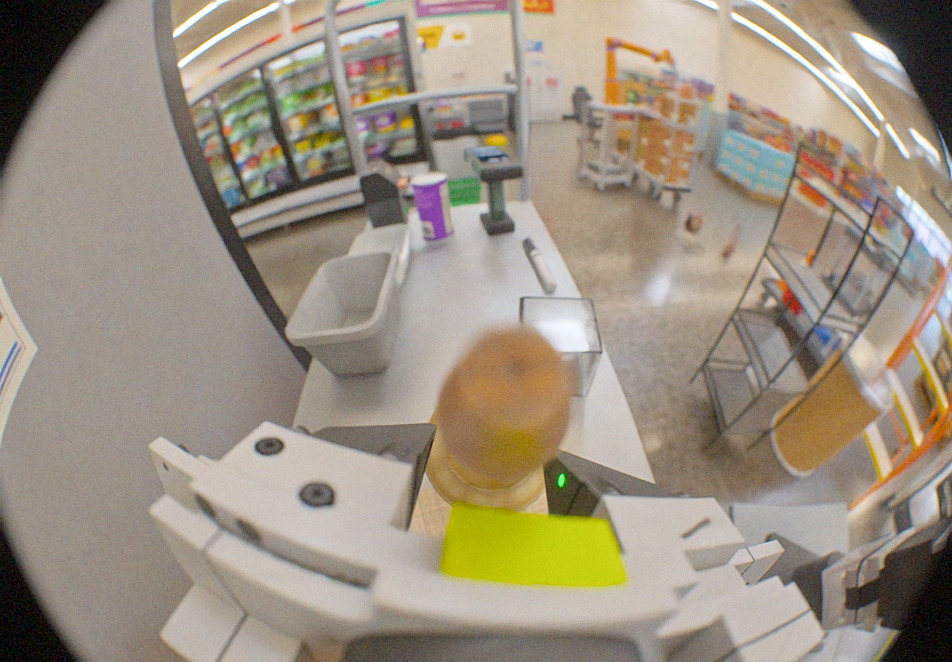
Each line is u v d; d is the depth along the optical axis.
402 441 0.095
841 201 0.440
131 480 0.160
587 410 0.317
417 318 0.435
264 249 3.008
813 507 0.218
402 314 0.443
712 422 1.252
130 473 0.161
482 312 0.431
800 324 1.368
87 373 0.127
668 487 1.093
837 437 0.698
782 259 0.693
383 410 0.338
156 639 0.087
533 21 5.187
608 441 0.290
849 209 0.398
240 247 0.397
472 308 0.439
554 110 6.729
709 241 2.382
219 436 0.319
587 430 0.301
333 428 0.089
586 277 2.062
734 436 1.179
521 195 0.683
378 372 0.375
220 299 0.348
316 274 0.379
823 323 0.552
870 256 0.678
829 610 0.078
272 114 2.314
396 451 0.090
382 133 2.851
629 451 0.280
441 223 0.550
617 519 0.063
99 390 0.141
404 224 0.548
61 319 0.093
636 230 2.506
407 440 0.098
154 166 0.189
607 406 0.317
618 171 3.112
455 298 0.457
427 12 4.864
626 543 0.055
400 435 0.102
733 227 2.614
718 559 0.054
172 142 0.206
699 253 2.237
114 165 0.126
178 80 0.171
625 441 0.288
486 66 6.259
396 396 0.349
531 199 3.036
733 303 1.796
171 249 0.247
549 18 5.085
